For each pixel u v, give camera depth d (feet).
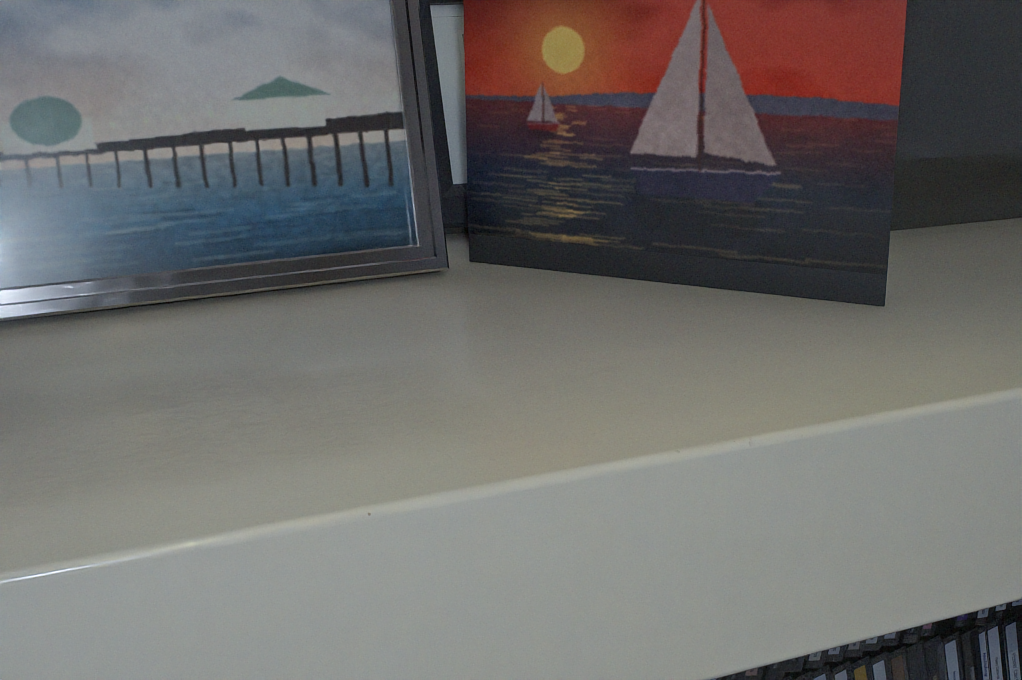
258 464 1.017
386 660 0.975
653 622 1.065
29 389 1.189
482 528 0.978
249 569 0.912
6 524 0.919
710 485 1.051
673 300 1.447
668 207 1.488
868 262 1.405
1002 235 1.728
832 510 1.108
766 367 1.225
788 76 1.390
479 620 0.998
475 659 1.006
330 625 0.949
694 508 1.050
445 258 1.548
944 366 1.223
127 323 1.385
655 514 1.037
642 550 1.041
